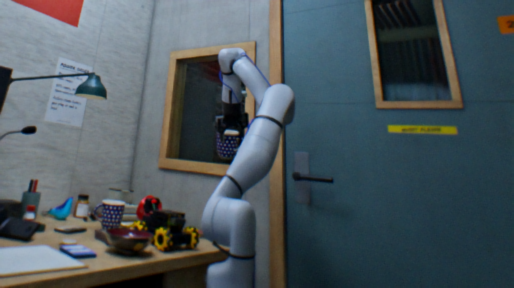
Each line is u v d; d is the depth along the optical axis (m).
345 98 1.461
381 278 1.193
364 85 1.435
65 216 1.514
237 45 1.860
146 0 2.355
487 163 1.137
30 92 1.649
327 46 1.583
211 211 0.812
